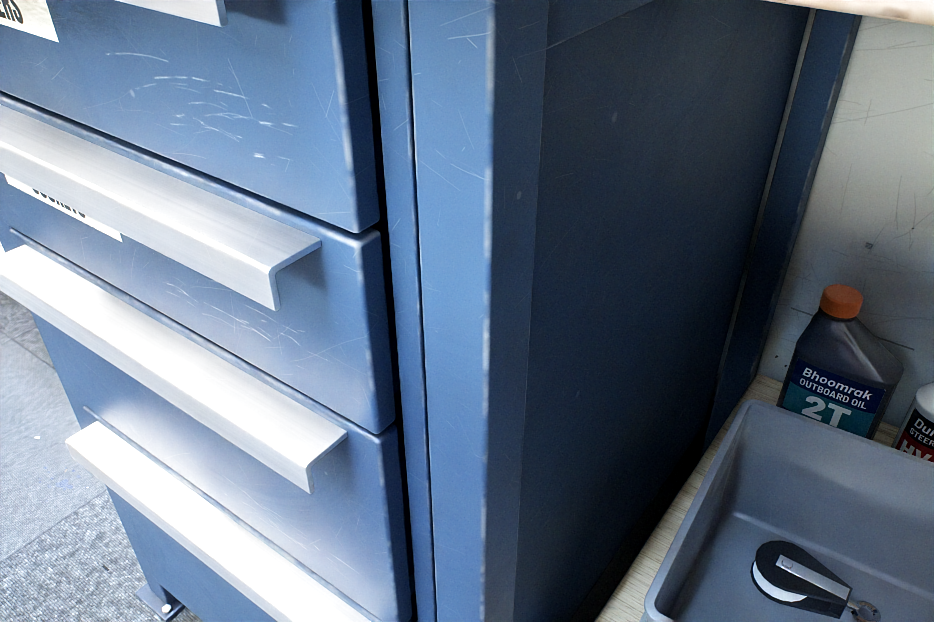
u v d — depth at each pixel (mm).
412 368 399
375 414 412
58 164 430
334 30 290
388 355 400
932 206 867
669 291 724
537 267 465
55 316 548
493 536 441
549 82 396
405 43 295
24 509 1132
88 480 1178
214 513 639
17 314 1539
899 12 155
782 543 806
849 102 867
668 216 640
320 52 300
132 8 362
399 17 290
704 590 790
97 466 684
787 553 795
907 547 770
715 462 714
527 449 563
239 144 364
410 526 520
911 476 726
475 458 396
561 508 688
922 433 826
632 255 600
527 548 648
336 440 433
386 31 297
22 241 612
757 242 943
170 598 990
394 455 443
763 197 983
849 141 887
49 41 426
